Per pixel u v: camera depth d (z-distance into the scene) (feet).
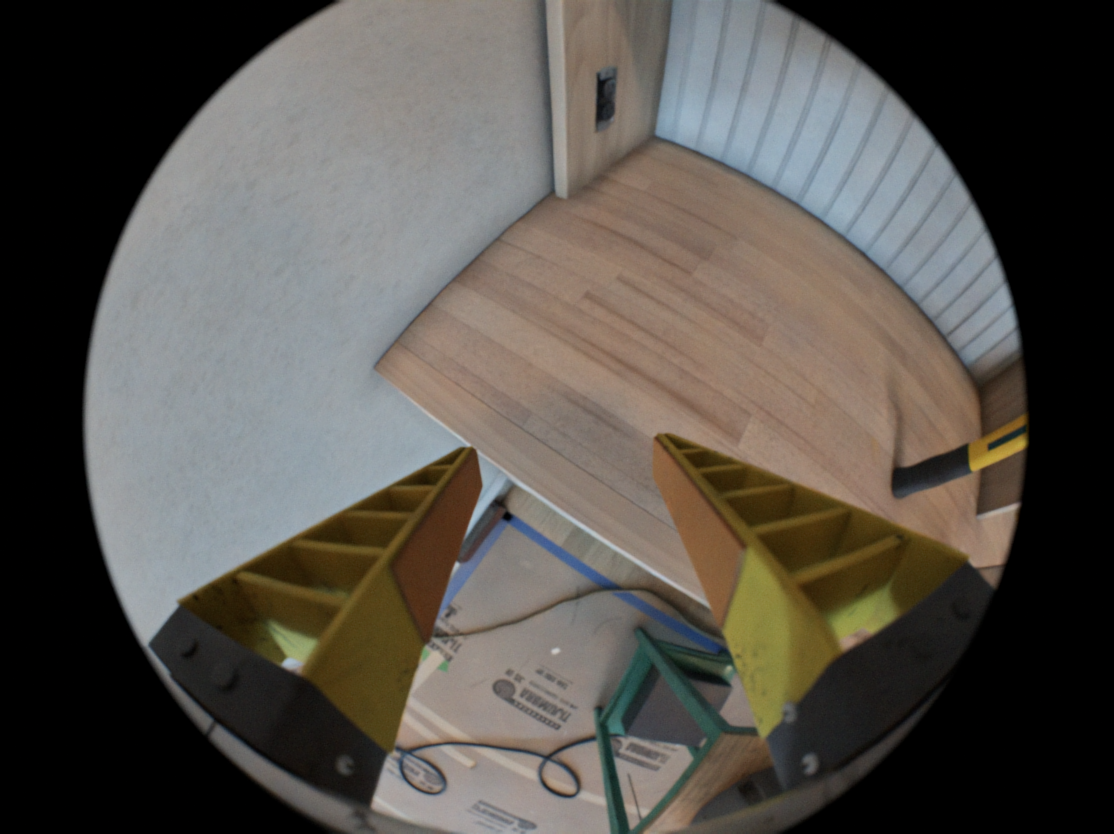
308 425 0.977
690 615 3.405
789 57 0.636
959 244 0.652
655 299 1.170
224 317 0.527
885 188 0.876
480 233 1.205
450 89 0.635
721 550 0.167
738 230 1.299
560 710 3.088
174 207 0.246
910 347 1.100
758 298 1.171
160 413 0.427
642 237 1.274
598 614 3.472
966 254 0.641
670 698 2.434
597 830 2.252
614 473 0.984
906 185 0.742
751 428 1.009
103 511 0.235
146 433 0.391
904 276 1.164
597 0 0.514
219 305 0.498
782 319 1.139
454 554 0.236
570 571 3.642
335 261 0.752
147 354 0.342
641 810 2.384
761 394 1.044
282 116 0.340
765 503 0.189
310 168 0.507
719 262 1.230
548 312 1.163
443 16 0.388
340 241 0.726
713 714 1.300
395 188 0.762
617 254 1.244
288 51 0.201
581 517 0.948
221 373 0.586
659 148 1.537
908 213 0.858
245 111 0.247
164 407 0.436
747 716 2.846
